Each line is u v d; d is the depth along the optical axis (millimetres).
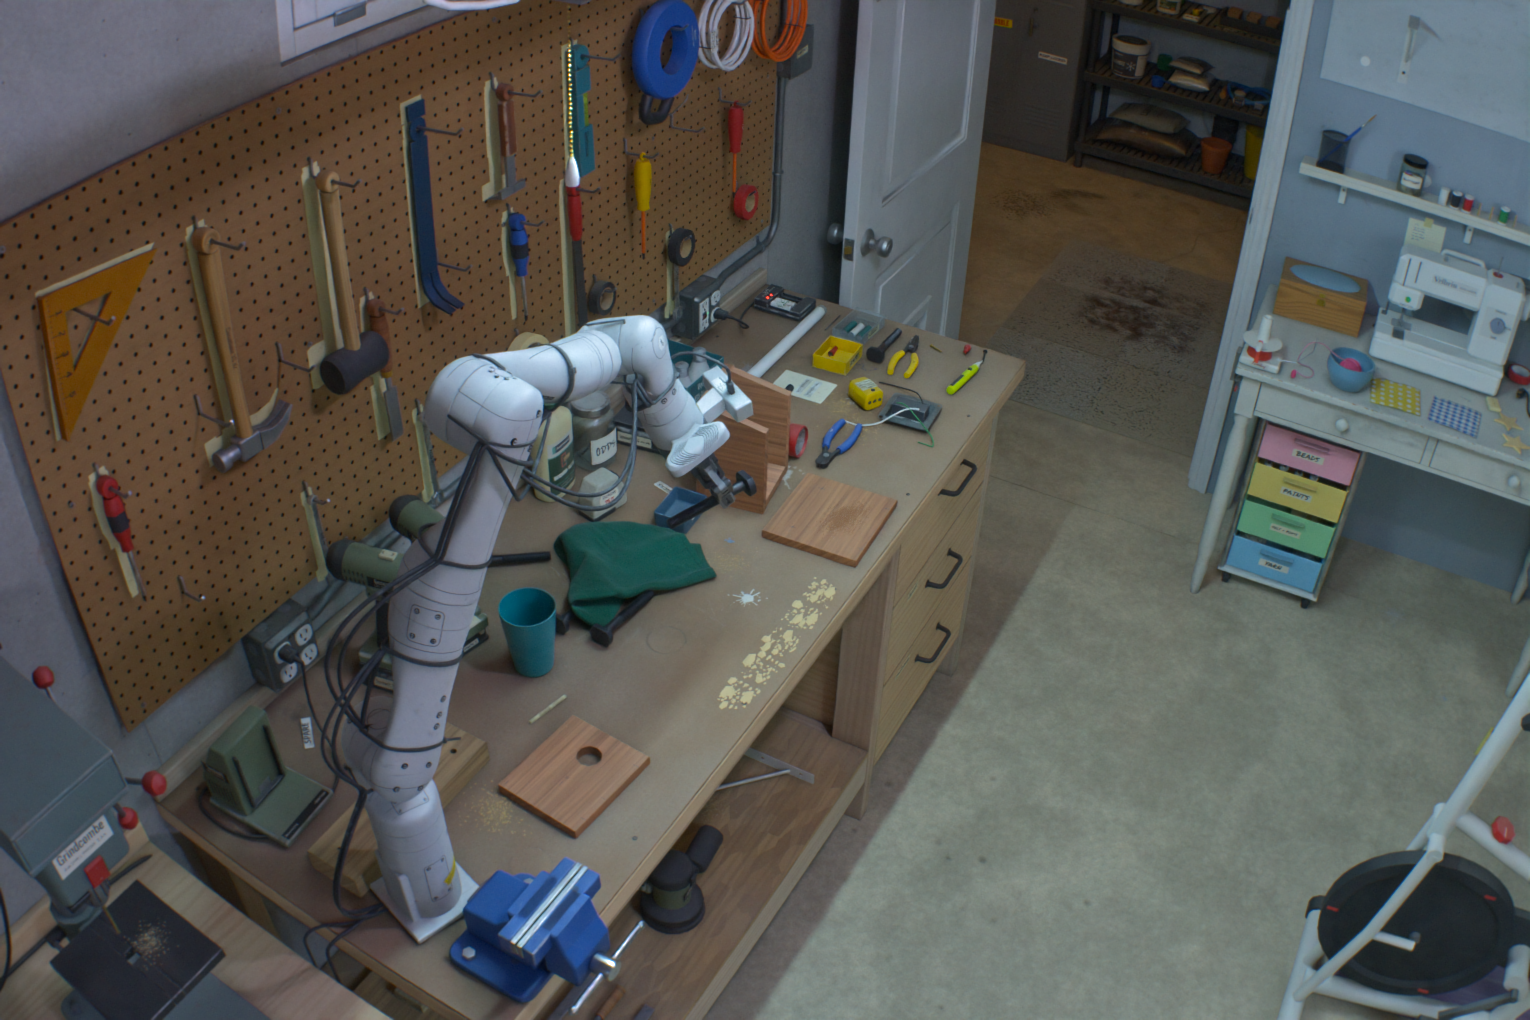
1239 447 3228
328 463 1786
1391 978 2240
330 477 1799
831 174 3186
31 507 1316
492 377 1247
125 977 1191
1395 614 3452
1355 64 3074
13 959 1366
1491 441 2866
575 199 2125
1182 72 5764
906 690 2809
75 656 1431
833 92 3051
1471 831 1978
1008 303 4889
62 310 1254
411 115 1713
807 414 2535
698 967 2193
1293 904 2603
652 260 2476
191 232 1421
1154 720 3098
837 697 2638
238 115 1433
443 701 1338
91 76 1230
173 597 1552
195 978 1213
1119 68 5827
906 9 2928
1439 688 3191
